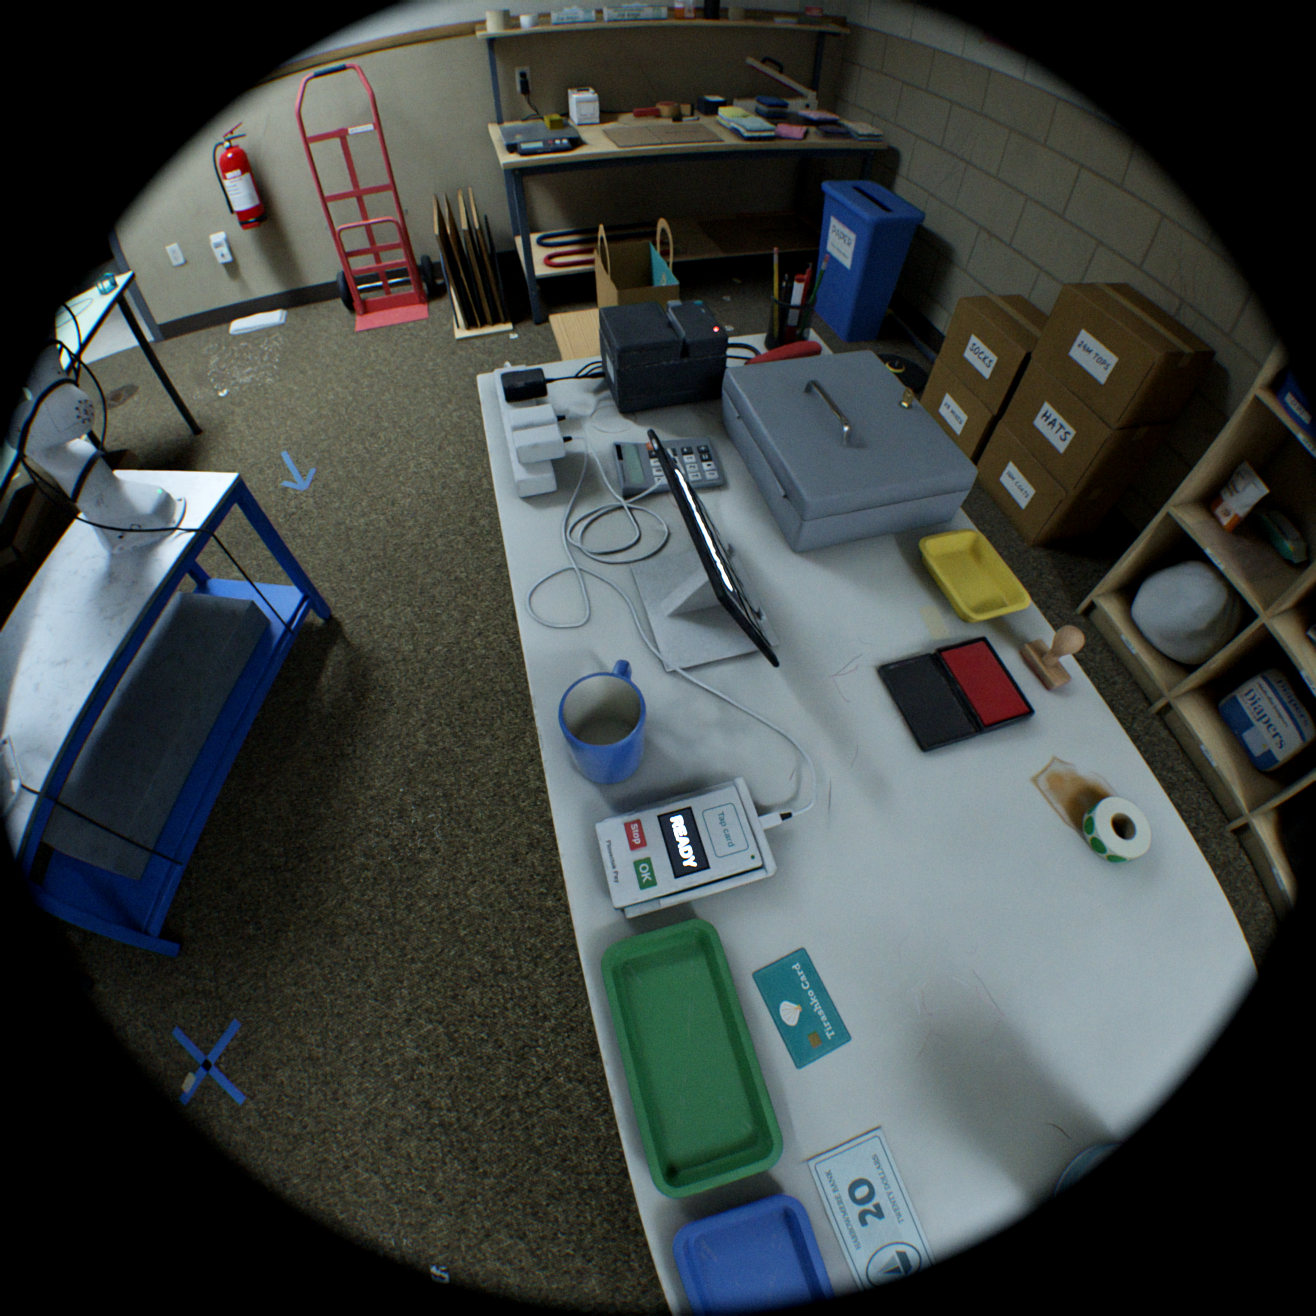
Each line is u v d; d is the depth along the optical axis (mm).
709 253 2943
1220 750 1489
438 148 2674
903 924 530
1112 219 1712
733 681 677
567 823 583
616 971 502
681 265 3292
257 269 2844
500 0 2192
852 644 708
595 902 541
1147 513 1922
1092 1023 473
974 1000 491
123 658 1093
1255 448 1356
